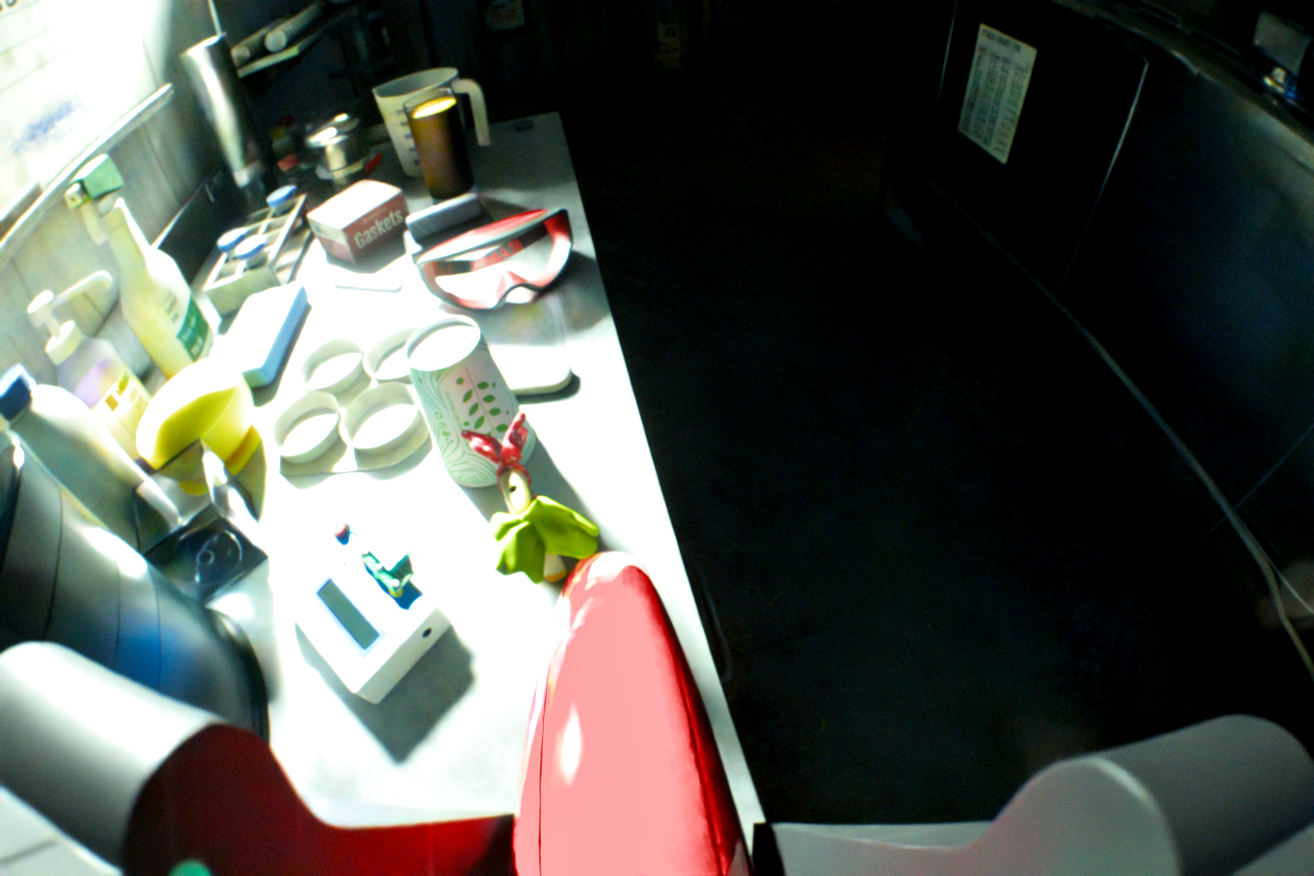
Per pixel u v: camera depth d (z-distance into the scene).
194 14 0.550
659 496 0.413
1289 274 0.635
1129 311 1.008
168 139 0.551
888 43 4.596
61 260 0.354
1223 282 0.772
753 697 1.166
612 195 2.481
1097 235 1.035
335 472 0.419
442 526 0.393
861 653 1.225
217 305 0.547
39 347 0.324
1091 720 1.093
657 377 1.750
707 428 1.627
